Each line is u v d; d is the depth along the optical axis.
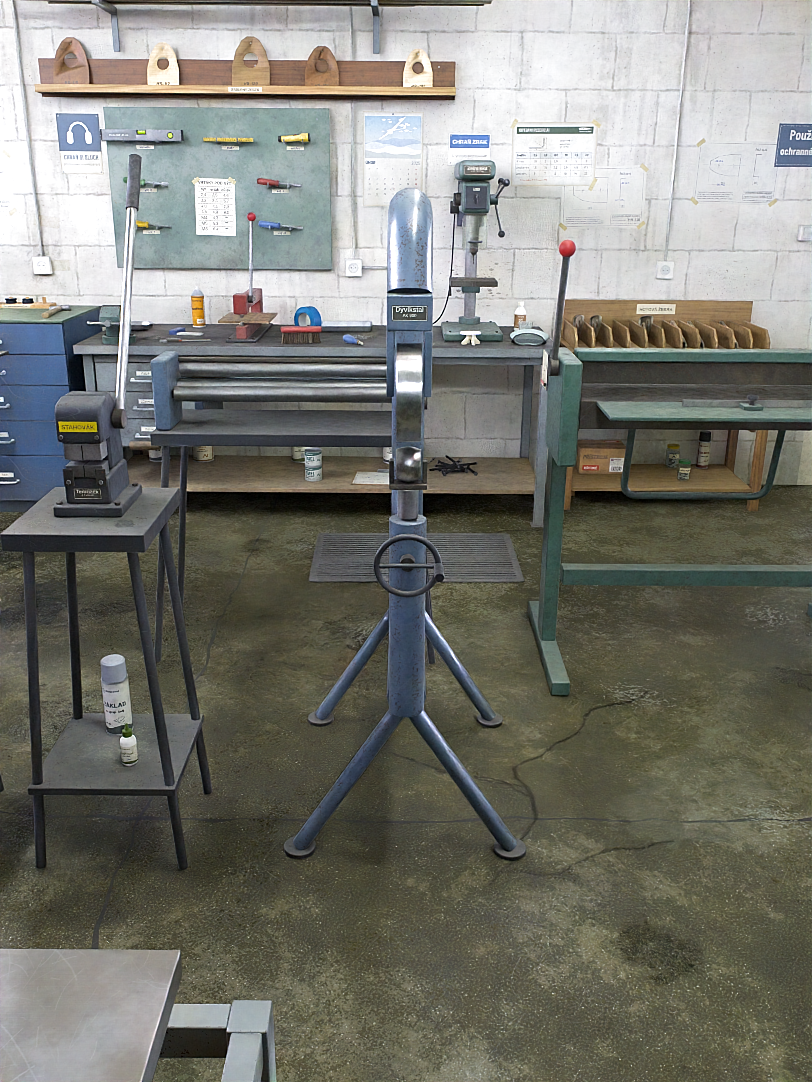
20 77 4.710
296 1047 1.859
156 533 2.134
